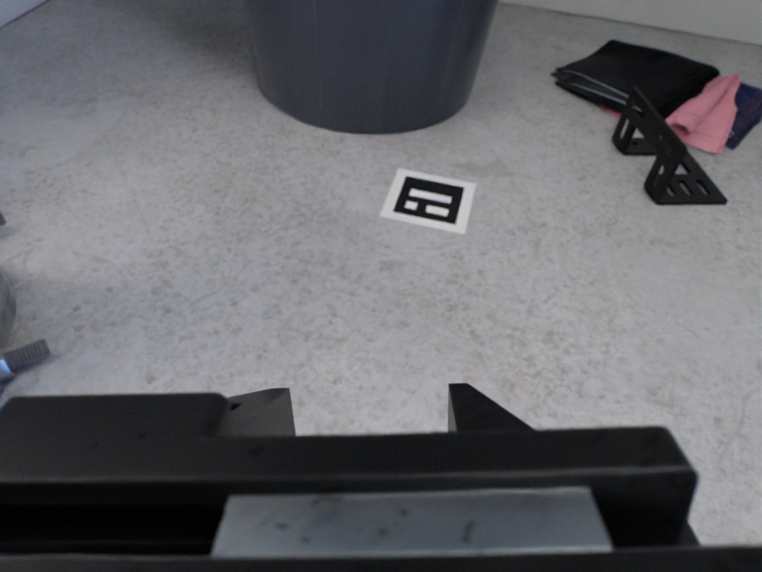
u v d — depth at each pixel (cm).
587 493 6.2
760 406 36.2
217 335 37.8
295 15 47.9
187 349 36.9
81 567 5.3
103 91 58.7
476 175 51.9
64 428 7.2
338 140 54.6
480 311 40.5
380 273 42.6
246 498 6.4
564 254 45.2
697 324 40.8
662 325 40.6
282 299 40.3
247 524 6.0
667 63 64.2
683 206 50.5
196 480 6.3
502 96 62.5
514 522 5.9
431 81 52.5
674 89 59.7
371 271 42.7
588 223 48.1
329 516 6.1
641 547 6.6
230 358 36.6
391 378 36.2
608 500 6.3
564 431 6.7
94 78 60.5
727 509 31.3
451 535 5.8
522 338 39.0
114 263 41.8
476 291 41.9
